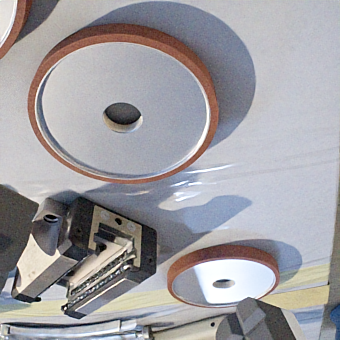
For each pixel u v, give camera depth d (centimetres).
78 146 21.9
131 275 26.6
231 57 18.8
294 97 20.5
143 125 20.8
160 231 29.6
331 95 20.3
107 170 23.3
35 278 27.2
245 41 18.1
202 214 28.0
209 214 28.0
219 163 24.2
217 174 24.9
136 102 19.6
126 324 41.1
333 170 24.6
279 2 16.6
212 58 18.8
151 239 28.4
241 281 33.6
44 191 26.3
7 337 44.2
